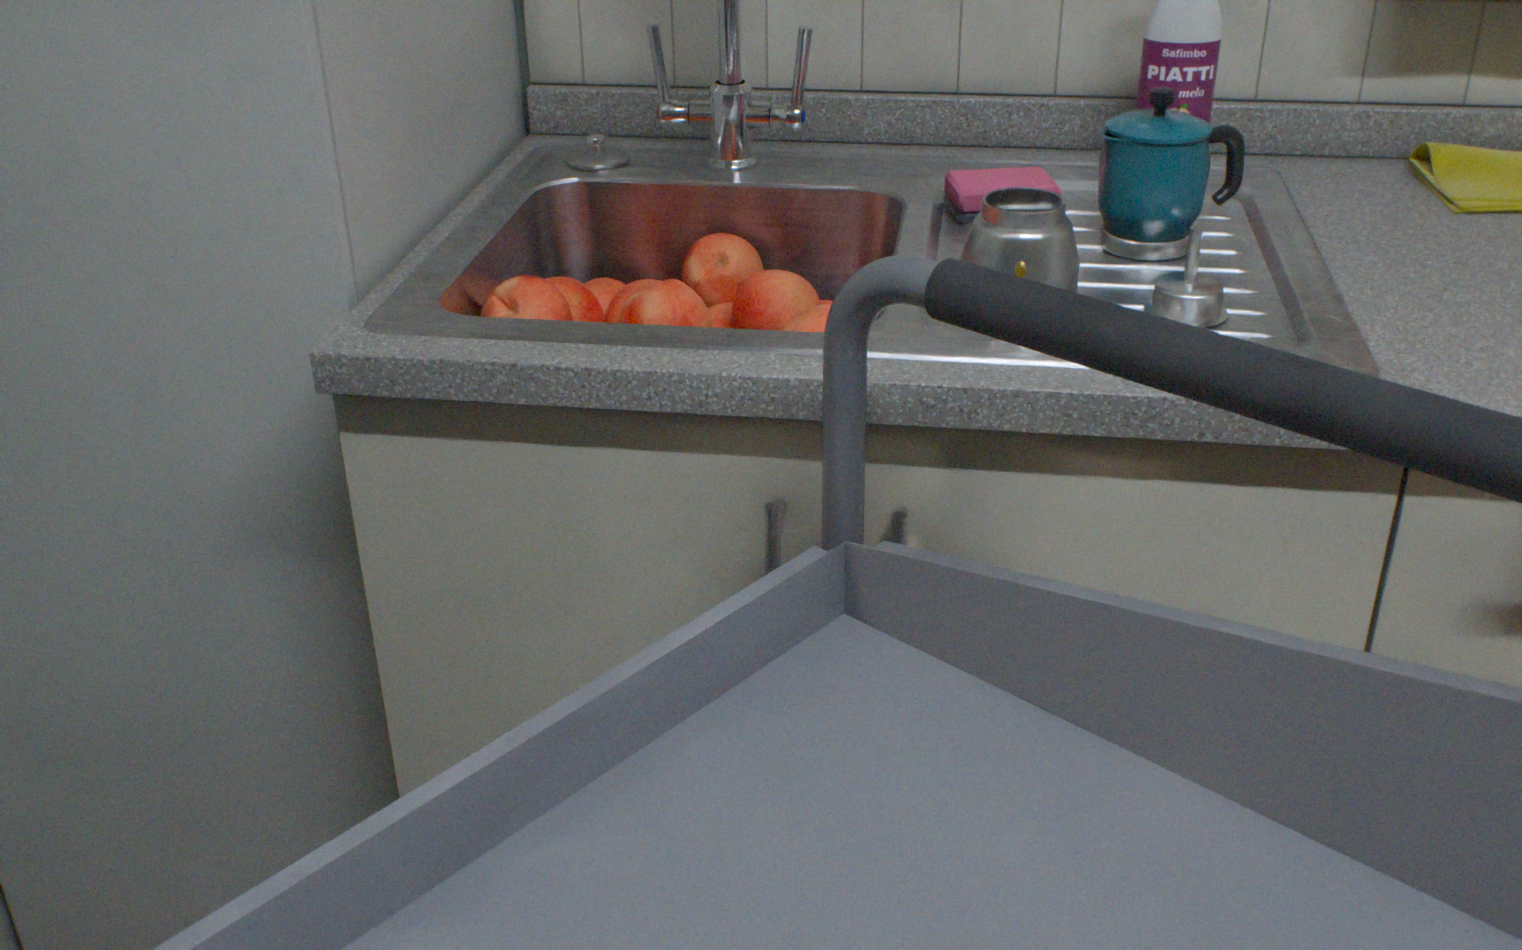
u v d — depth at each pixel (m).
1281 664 0.824
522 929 0.801
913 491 1.114
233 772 1.480
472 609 1.230
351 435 1.167
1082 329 0.829
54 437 1.318
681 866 0.841
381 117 1.248
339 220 1.183
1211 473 1.070
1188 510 1.087
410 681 1.277
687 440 1.123
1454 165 1.418
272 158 1.159
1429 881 0.810
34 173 1.197
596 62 1.589
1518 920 0.781
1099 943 0.786
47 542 1.376
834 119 1.558
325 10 1.131
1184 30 1.374
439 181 1.389
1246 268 1.246
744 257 1.413
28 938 1.648
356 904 0.789
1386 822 0.815
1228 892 0.817
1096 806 0.879
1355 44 1.464
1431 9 1.439
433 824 0.813
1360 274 1.219
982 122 1.536
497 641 1.242
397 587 1.231
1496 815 0.768
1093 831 0.861
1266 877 0.826
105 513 1.350
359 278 1.223
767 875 0.834
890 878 0.830
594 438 1.135
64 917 1.622
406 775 1.329
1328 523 1.075
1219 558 1.102
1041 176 1.368
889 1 1.513
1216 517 1.086
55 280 1.242
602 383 1.088
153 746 1.479
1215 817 0.870
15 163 1.196
